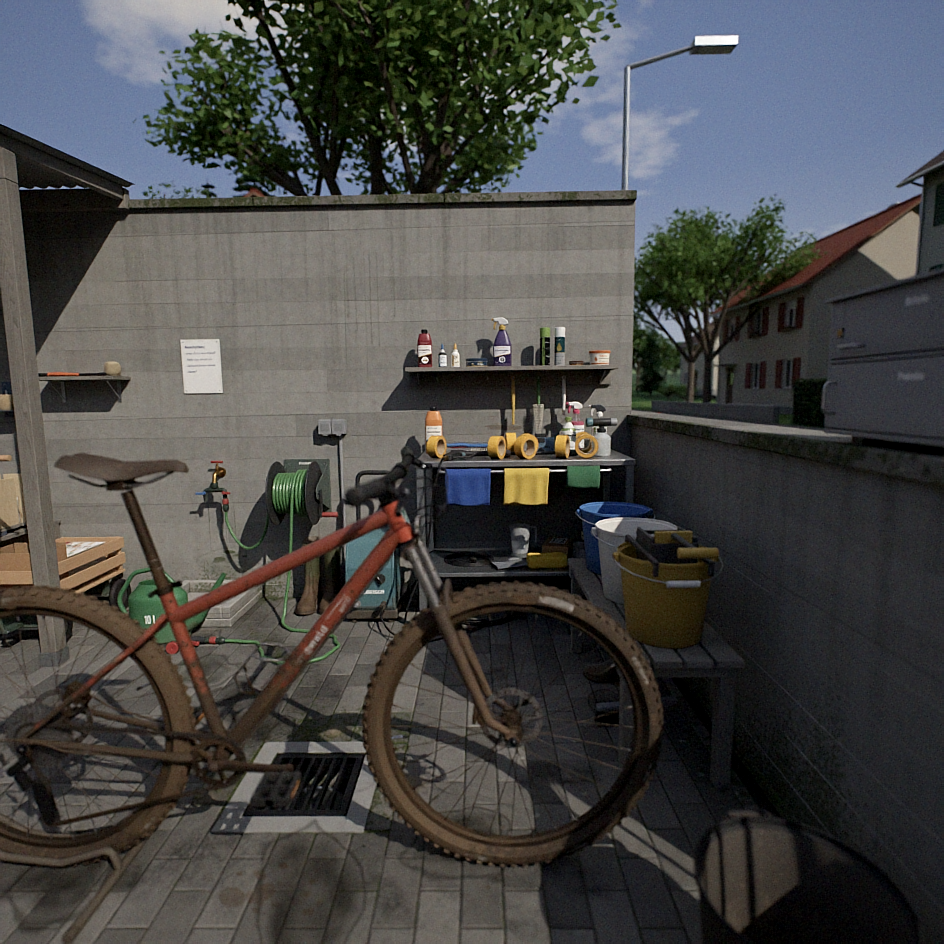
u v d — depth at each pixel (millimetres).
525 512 3411
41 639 2610
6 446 3401
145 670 1423
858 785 1359
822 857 1146
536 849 1465
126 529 3454
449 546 3443
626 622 1856
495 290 3254
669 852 1520
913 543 1178
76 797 1758
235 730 1436
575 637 2677
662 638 1746
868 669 1319
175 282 3272
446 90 10036
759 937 1199
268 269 3256
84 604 1391
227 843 1569
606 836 1577
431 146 10506
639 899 1380
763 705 1813
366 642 2833
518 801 1717
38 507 2534
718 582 2142
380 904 1377
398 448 3374
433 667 2566
